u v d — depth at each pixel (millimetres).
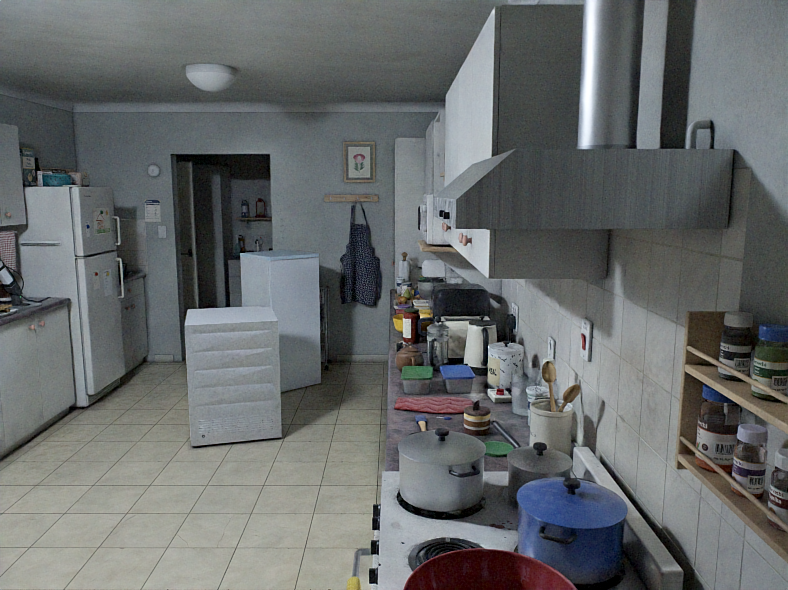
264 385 4313
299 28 3255
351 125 6069
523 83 1651
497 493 1677
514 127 1669
